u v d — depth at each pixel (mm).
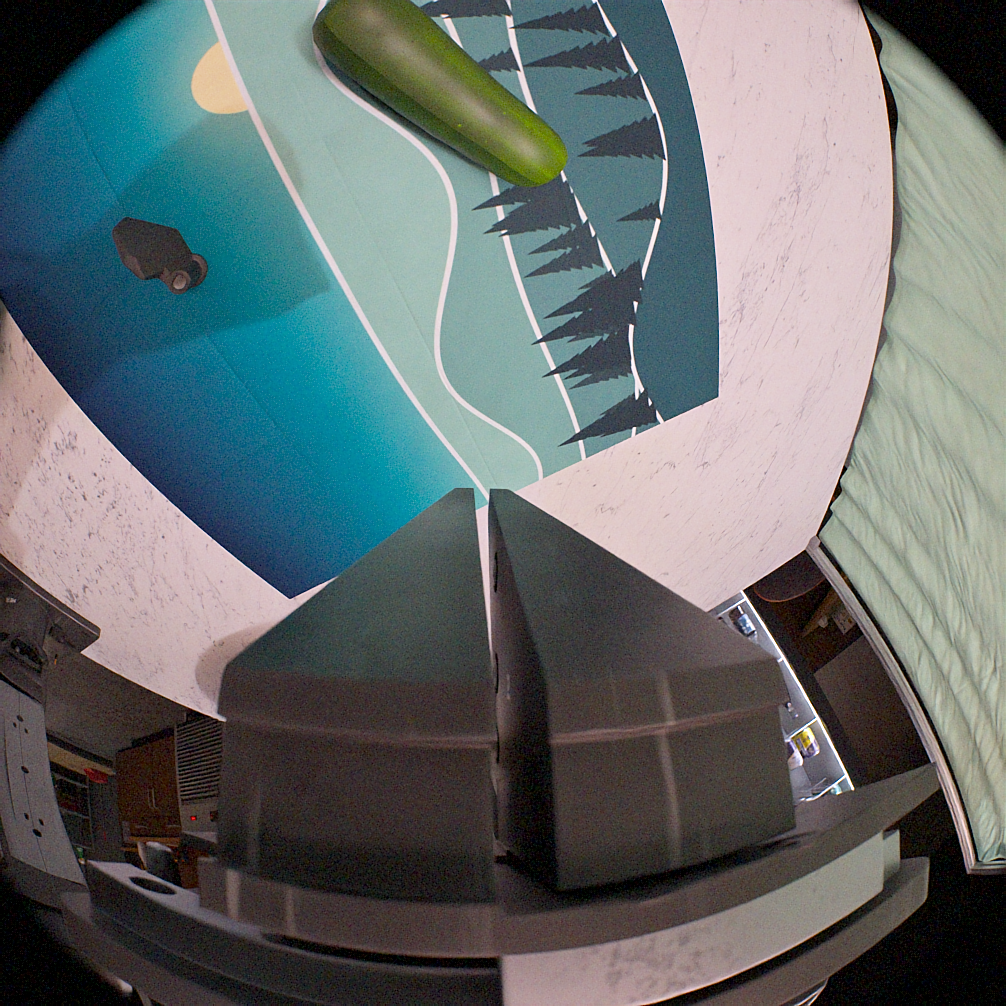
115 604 312
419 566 63
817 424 463
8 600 215
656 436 386
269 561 344
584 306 273
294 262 197
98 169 100
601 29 130
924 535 434
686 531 526
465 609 50
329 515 332
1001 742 250
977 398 258
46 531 229
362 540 363
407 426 300
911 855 931
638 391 341
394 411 288
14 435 168
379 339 248
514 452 347
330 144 156
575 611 51
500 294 251
